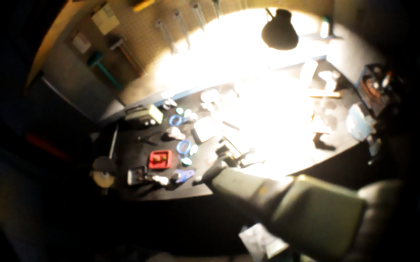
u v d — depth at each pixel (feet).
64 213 4.004
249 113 2.710
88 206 6.005
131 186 2.721
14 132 2.392
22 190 2.163
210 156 2.529
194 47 2.430
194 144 2.756
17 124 2.233
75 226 4.289
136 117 3.036
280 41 1.142
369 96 2.029
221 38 2.378
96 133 4.359
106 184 2.400
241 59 2.845
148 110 2.949
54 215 3.281
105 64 2.297
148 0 1.439
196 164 2.535
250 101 2.840
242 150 1.693
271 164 2.117
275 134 2.335
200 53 2.615
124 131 3.708
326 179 3.748
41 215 2.916
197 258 3.773
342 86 2.231
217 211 4.553
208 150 2.600
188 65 2.821
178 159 2.701
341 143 1.793
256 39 2.432
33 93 1.887
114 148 3.518
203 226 4.396
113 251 2.910
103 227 5.329
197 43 2.413
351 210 0.199
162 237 4.506
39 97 2.130
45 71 1.692
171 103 3.371
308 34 2.182
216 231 4.181
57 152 2.711
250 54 2.745
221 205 4.625
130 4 1.479
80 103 3.001
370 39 1.814
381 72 1.918
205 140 2.692
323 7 1.567
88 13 1.273
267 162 2.155
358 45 2.197
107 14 1.466
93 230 5.226
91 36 1.673
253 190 0.547
